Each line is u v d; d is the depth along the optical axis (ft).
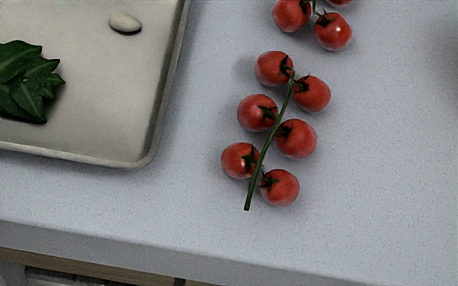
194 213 2.589
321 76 2.758
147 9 2.815
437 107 2.731
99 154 2.636
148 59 2.752
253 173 2.524
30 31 2.776
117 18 2.751
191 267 2.666
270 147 2.669
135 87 2.717
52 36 2.772
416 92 2.748
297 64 2.771
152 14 2.809
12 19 2.789
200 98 2.721
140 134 2.662
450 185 2.641
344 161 2.659
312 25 2.822
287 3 2.730
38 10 2.803
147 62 2.748
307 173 2.643
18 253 3.201
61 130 2.660
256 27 2.814
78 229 2.563
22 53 2.712
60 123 2.668
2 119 2.667
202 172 2.635
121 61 2.747
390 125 2.705
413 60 2.787
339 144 2.679
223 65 2.763
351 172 2.647
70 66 2.736
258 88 2.738
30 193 2.597
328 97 2.662
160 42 2.775
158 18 2.805
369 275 2.537
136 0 2.826
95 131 2.662
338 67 2.771
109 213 2.582
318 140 2.681
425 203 2.619
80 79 2.722
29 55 2.712
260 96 2.623
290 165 2.650
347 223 2.590
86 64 2.740
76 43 2.765
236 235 2.568
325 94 2.651
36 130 2.658
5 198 2.589
